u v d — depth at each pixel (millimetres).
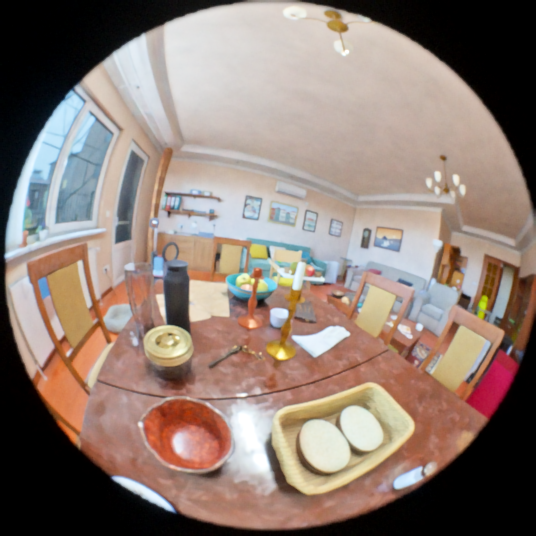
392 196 3204
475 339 266
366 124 1295
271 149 2700
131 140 1254
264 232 4154
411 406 196
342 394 223
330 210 4666
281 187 3787
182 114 1466
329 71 647
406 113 763
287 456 106
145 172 2097
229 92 1123
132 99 656
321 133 1839
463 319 376
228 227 3810
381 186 3038
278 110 1472
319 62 557
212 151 2791
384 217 3917
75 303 307
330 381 330
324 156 2565
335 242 5026
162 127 1552
